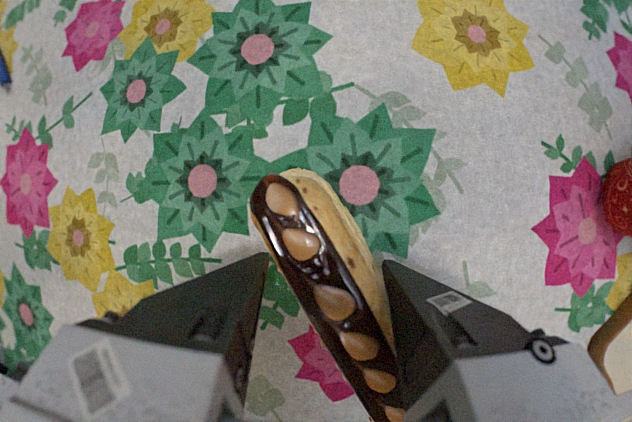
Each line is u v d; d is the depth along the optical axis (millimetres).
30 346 154
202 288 77
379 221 133
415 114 131
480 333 62
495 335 61
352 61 132
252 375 141
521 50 125
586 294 126
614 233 124
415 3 128
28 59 146
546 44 123
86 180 144
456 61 128
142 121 140
